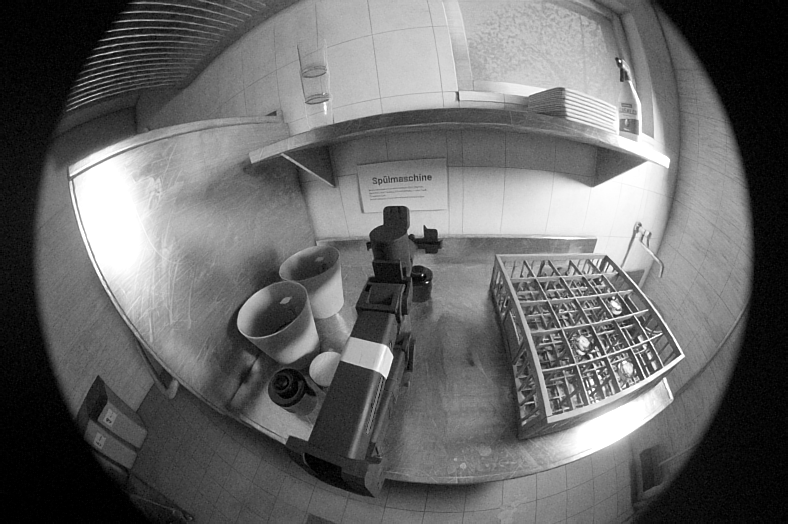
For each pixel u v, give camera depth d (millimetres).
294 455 117
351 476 104
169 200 248
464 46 466
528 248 686
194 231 322
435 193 677
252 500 375
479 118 300
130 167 136
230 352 394
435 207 702
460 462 237
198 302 325
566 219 614
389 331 248
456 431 297
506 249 708
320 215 809
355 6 357
